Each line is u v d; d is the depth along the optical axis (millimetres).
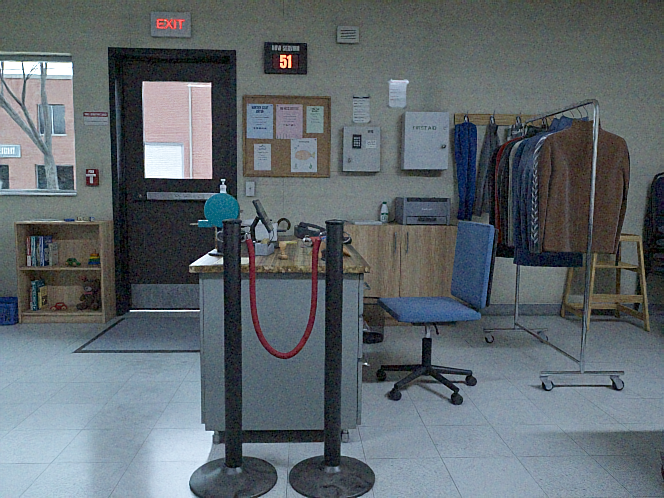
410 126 4464
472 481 2039
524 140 3272
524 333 4200
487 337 3898
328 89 4549
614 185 2968
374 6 4499
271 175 4582
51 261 4401
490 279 2807
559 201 2961
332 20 4494
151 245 4776
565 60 4618
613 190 2968
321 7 4480
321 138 4577
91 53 4430
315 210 4645
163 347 3707
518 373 3266
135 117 4660
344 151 4509
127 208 4734
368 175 4637
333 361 1978
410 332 4195
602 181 2973
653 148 4731
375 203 4664
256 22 4467
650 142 4724
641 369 3364
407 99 4588
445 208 4285
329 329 1970
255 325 1971
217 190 4755
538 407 2751
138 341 3847
